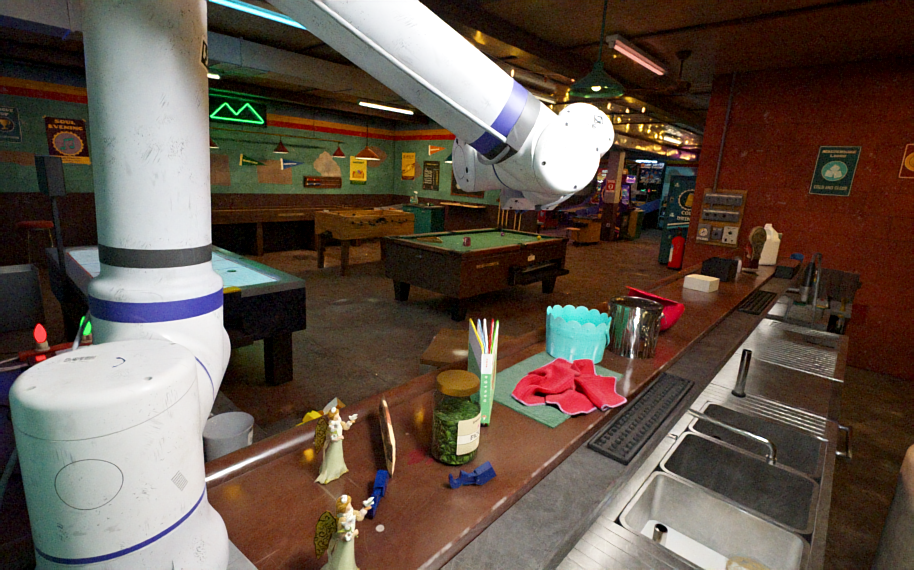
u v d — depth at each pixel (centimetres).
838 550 201.2
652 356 133.7
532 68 479.4
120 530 43.9
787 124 428.8
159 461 45.4
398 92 53.2
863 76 389.3
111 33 50.0
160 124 53.4
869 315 405.6
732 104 457.0
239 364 354.4
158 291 56.1
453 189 911.4
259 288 286.2
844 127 401.6
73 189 621.2
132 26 50.2
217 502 67.8
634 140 1107.7
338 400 278.5
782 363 206.3
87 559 43.3
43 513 42.3
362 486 72.9
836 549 201.8
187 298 58.3
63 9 318.9
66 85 596.5
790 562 104.3
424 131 949.2
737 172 461.2
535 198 85.2
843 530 213.4
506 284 524.2
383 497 70.7
